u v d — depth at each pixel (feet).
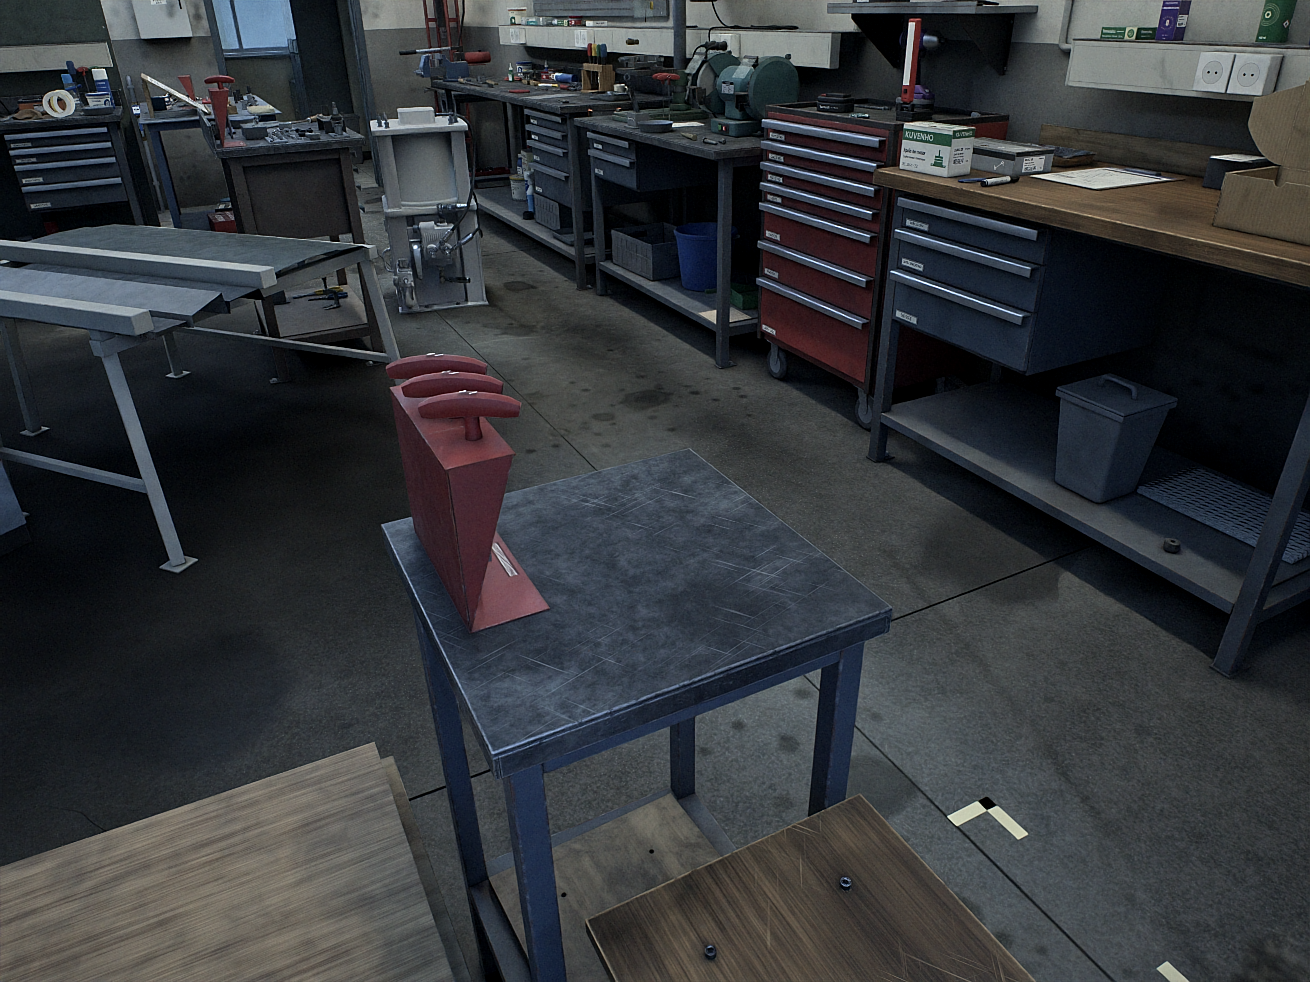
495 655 2.619
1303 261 5.103
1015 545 7.951
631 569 3.006
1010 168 7.650
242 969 2.788
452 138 13.407
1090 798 5.417
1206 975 4.404
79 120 14.230
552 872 2.654
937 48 9.789
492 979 4.473
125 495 9.076
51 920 2.945
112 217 16.647
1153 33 7.522
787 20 11.948
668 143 11.318
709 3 13.477
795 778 5.612
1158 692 6.232
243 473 9.463
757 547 3.113
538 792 2.483
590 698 2.450
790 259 10.408
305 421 10.635
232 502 8.905
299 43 27.468
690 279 13.053
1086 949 4.548
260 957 2.824
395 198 13.558
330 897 3.017
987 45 8.853
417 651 6.789
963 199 7.246
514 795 2.445
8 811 5.458
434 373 2.697
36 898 3.020
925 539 8.067
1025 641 6.761
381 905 2.987
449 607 2.833
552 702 2.438
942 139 7.588
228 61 30.244
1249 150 7.142
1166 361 8.264
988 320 7.573
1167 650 6.631
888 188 8.685
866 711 6.130
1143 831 5.190
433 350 12.760
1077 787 5.496
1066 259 7.053
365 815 3.326
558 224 16.547
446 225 13.818
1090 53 7.780
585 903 3.969
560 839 4.352
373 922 2.931
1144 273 7.582
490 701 2.446
